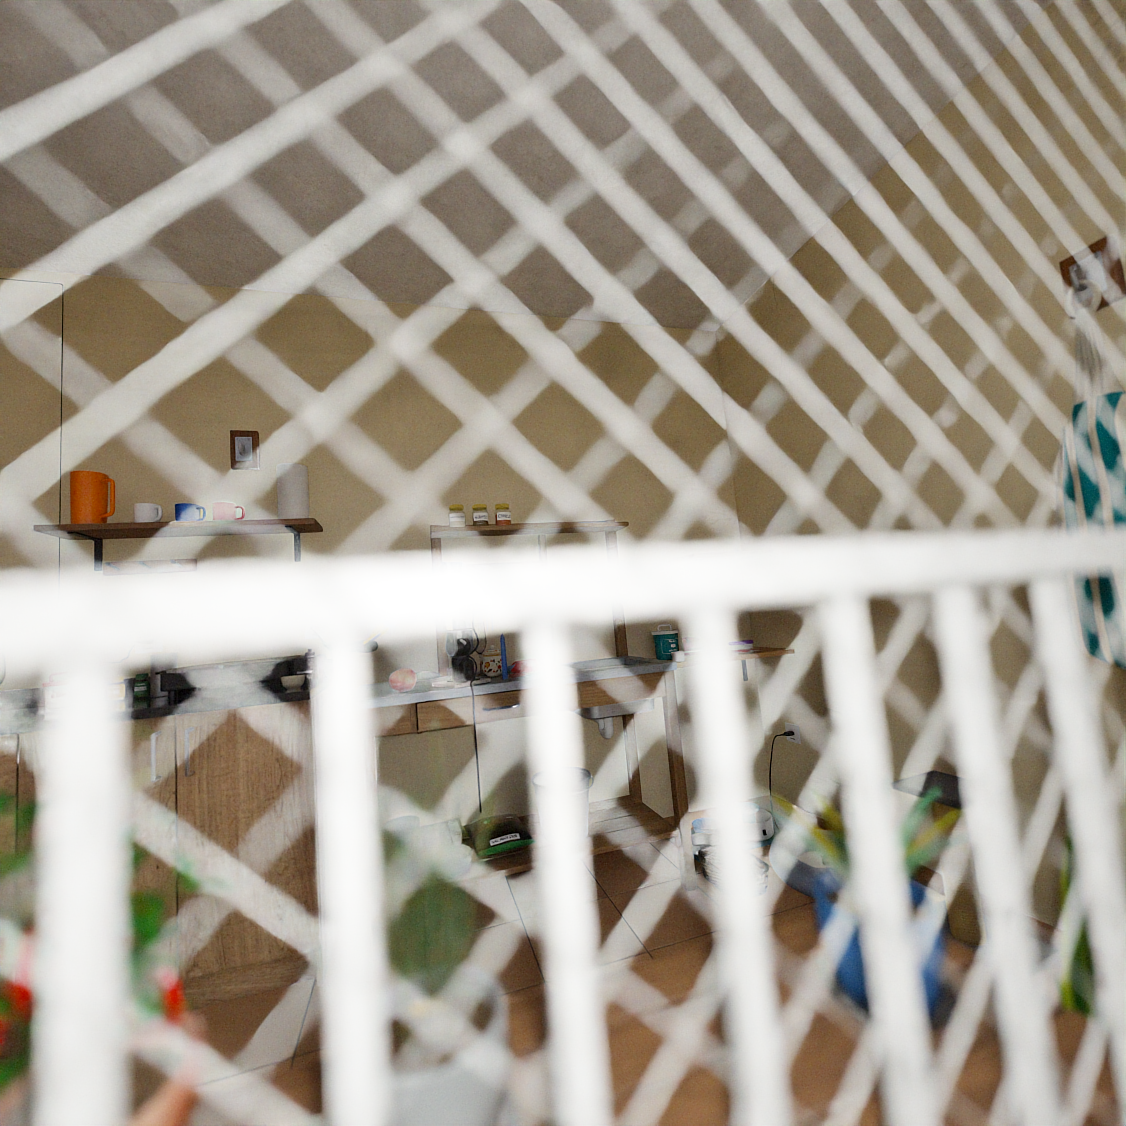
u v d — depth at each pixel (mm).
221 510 1899
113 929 207
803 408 2219
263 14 1212
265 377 2132
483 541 2307
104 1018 198
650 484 2580
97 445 1937
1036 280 1390
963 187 1554
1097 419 1188
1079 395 1238
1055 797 1411
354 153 1584
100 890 200
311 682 1845
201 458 2030
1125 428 1148
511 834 1809
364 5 1211
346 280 2152
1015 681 1490
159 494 1975
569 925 247
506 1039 431
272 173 1628
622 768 2361
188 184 1642
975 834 341
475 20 1260
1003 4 1323
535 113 1506
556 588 243
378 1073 222
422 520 2242
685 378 2716
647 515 2554
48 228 1765
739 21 1311
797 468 2272
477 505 2167
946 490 1651
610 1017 561
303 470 2008
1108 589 1183
